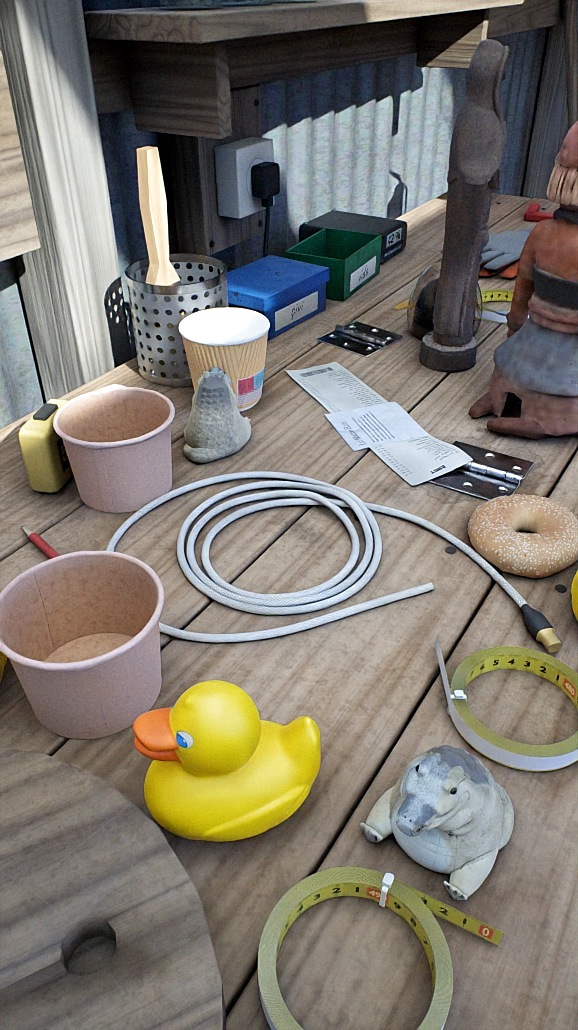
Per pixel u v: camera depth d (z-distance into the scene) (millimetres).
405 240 1182
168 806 369
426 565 568
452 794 339
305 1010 326
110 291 844
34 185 743
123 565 469
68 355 848
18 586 450
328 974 338
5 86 667
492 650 479
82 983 308
